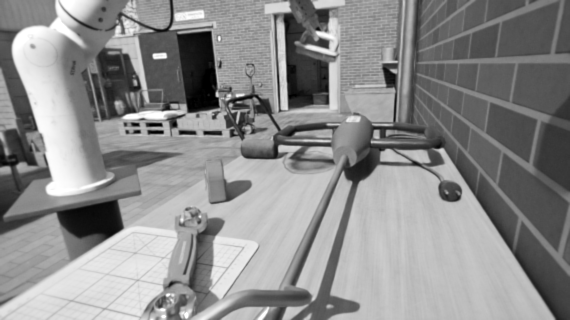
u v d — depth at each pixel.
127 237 0.495
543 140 0.357
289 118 7.218
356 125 0.707
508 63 0.471
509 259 0.398
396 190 0.631
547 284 0.334
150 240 0.482
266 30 7.557
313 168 0.794
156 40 8.462
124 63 9.069
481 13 0.622
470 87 0.678
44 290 0.379
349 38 7.051
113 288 0.377
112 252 0.454
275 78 7.909
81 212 0.631
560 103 0.325
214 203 0.613
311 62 12.508
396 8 6.600
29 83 0.562
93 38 0.629
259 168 0.817
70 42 0.586
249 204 0.600
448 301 0.333
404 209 0.547
